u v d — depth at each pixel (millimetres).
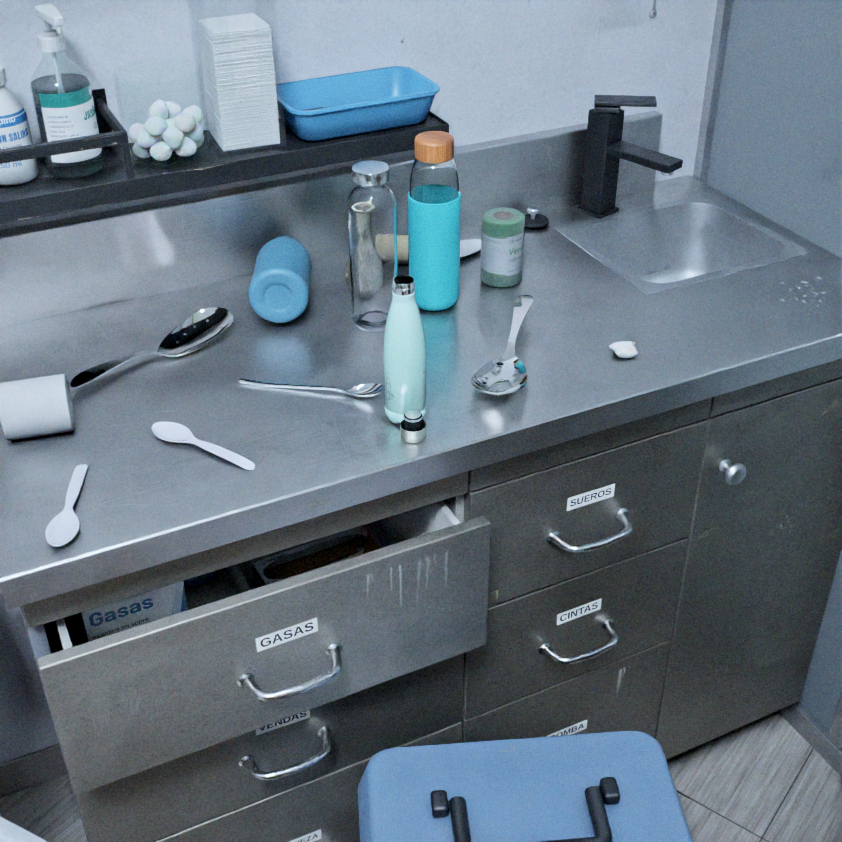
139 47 1439
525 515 1441
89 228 1508
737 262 1831
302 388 1385
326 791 1553
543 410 1347
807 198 1751
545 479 1423
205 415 1343
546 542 1487
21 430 1272
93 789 1349
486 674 1577
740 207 1843
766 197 1835
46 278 1517
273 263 1486
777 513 1693
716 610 1756
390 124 1518
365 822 1351
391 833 1309
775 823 1939
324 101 1570
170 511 1191
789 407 1571
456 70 1658
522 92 1728
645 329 1508
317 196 1636
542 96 1748
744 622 1811
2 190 1361
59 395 1272
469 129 1720
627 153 1722
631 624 1672
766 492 1652
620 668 1720
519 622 1550
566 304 1569
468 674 1559
